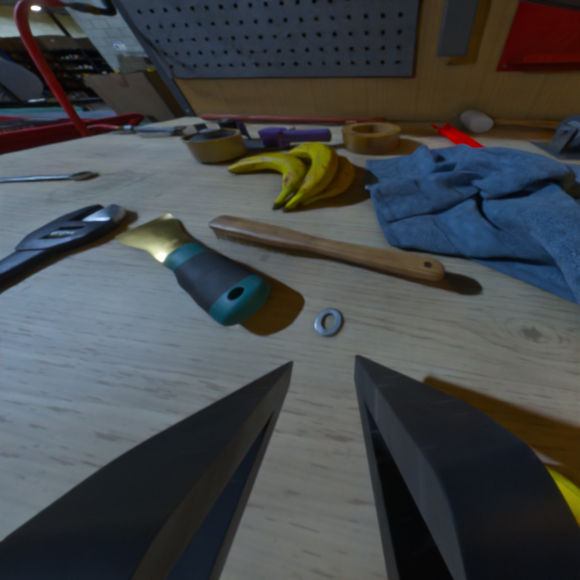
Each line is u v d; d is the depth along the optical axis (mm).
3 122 779
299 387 97
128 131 509
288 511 70
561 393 94
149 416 89
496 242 151
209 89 628
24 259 157
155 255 161
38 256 160
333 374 101
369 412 67
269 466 78
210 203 235
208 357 108
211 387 97
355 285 143
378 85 550
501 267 151
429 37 465
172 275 152
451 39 420
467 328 118
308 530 67
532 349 109
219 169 318
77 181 287
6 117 867
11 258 157
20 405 93
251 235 162
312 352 109
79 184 279
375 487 53
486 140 435
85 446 82
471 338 114
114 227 196
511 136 459
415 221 189
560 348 110
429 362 105
